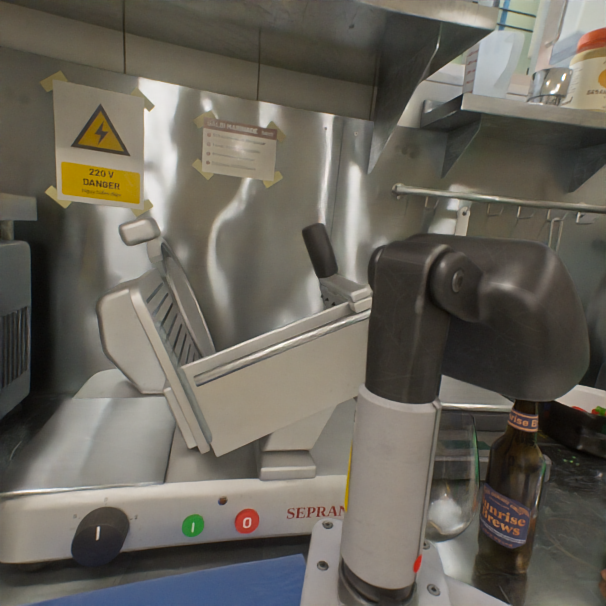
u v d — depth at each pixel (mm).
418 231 1025
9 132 816
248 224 935
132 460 522
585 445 868
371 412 163
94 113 836
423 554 203
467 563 547
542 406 941
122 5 730
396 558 167
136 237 689
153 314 458
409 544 167
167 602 448
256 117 899
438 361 167
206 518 497
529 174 1059
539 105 860
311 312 1005
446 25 674
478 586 515
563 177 1079
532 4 2195
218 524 501
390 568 167
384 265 160
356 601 173
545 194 1078
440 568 196
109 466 507
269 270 964
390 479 162
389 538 165
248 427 469
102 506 469
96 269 887
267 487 512
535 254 168
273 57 850
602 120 895
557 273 166
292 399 474
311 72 904
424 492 167
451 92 989
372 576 169
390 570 167
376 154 926
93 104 833
